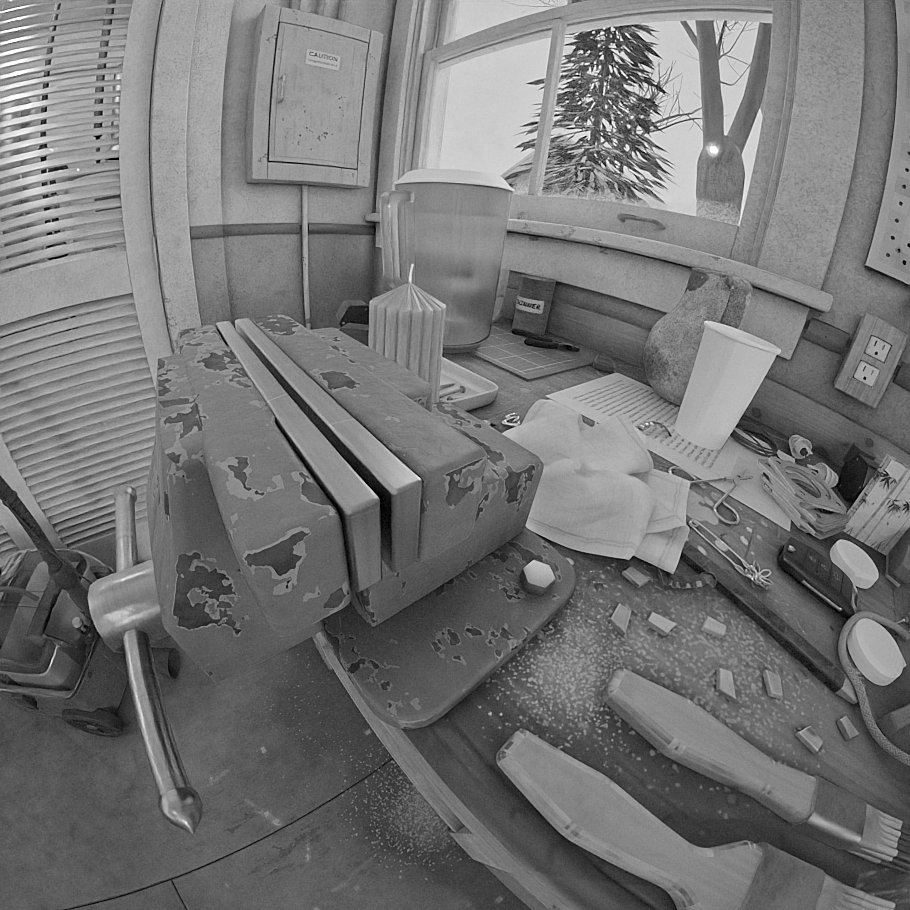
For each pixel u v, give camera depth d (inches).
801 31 7.55
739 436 14.87
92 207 20.62
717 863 2.44
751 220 16.46
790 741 4.20
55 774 15.18
